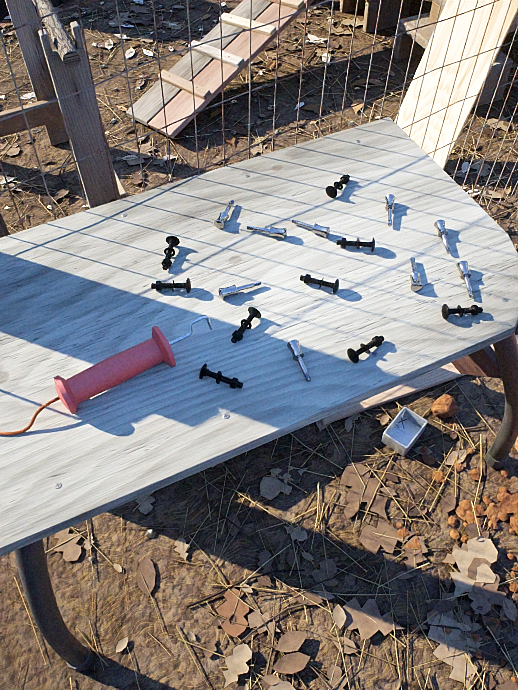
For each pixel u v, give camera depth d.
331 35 2.412
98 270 0.873
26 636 1.155
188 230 0.917
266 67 2.268
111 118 2.109
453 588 1.197
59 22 1.113
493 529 1.264
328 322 0.813
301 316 0.820
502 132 2.035
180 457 0.704
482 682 1.087
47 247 0.901
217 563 1.233
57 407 0.744
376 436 1.392
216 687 1.101
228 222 0.925
